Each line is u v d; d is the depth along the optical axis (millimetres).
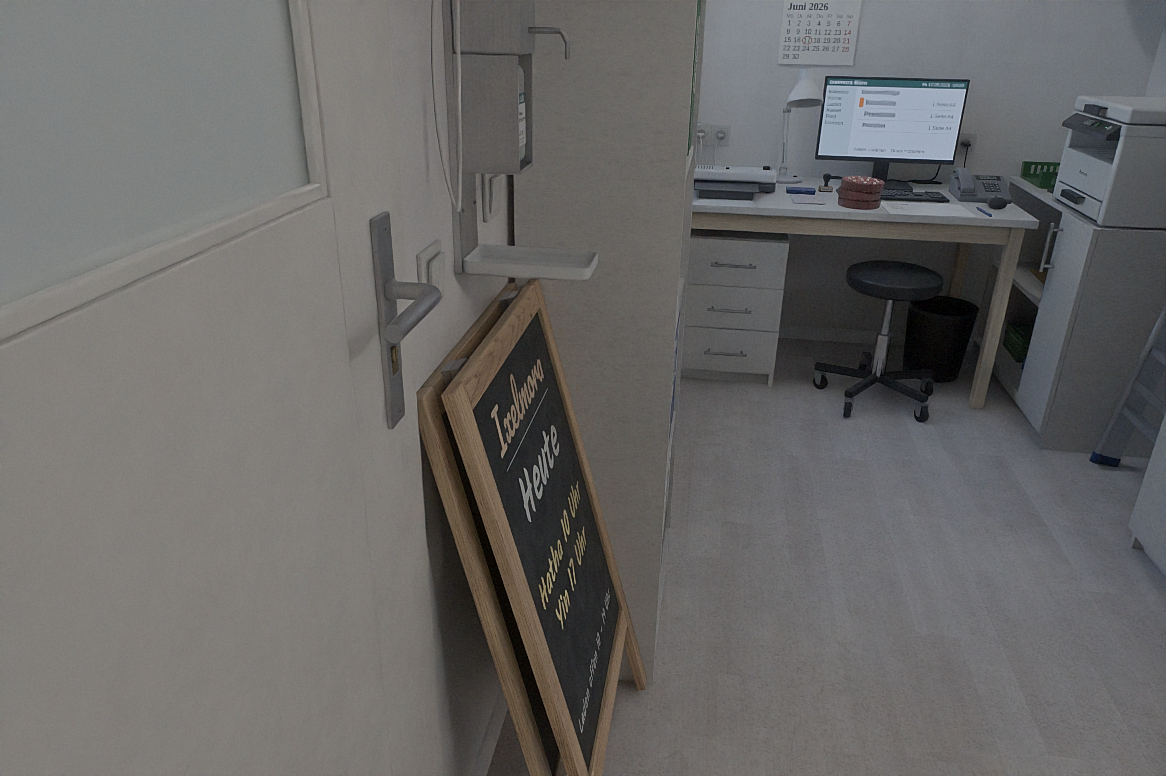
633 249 1494
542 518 1357
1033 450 2946
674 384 2086
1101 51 3282
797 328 3904
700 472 2763
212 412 592
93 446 478
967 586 2234
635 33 1352
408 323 775
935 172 3551
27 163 438
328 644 819
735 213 3063
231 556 632
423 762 1165
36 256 448
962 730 1782
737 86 3537
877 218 2992
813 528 2473
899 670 1942
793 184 3464
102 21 482
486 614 1206
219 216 610
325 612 806
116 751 520
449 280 1213
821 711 1823
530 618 1206
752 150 3630
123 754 527
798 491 2663
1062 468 2831
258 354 647
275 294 665
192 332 562
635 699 1845
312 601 776
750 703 1840
